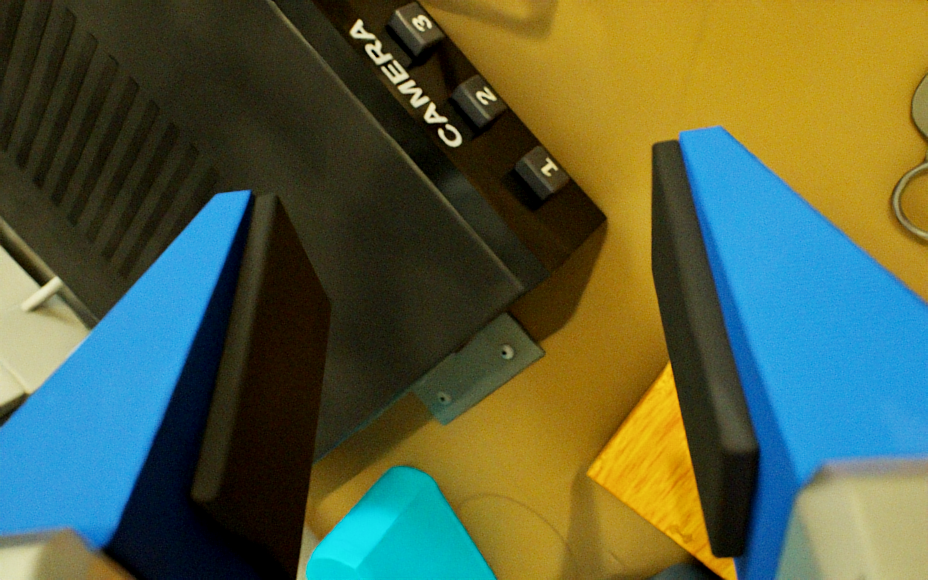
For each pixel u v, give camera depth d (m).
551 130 0.306
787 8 0.249
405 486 0.426
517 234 0.270
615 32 0.278
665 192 0.060
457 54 0.301
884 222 0.262
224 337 0.059
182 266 0.061
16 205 0.418
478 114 0.282
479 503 0.422
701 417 0.054
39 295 0.469
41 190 0.401
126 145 0.353
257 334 0.060
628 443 0.329
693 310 0.053
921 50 0.238
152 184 0.356
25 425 0.051
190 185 0.344
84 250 0.406
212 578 0.054
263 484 0.058
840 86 0.251
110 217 0.383
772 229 0.053
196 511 0.052
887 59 0.242
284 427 0.063
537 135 0.310
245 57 0.296
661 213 0.062
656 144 0.063
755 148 0.271
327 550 0.398
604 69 0.285
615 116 0.290
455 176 0.271
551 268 0.271
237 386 0.056
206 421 0.055
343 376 0.349
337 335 0.339
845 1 0.241
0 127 0.394
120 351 0.055
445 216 0.281
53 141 0.378
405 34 0.283
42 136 0.380
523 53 0.298
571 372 0.352
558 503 0.392
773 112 0.263
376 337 0.327
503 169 0.283
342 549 0.394
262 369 0.060
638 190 0.298
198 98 0.318
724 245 0.052
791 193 0.055
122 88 0.338
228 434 0.054
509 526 0.418
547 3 0.285
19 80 0.370
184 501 0.051
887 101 0.247
